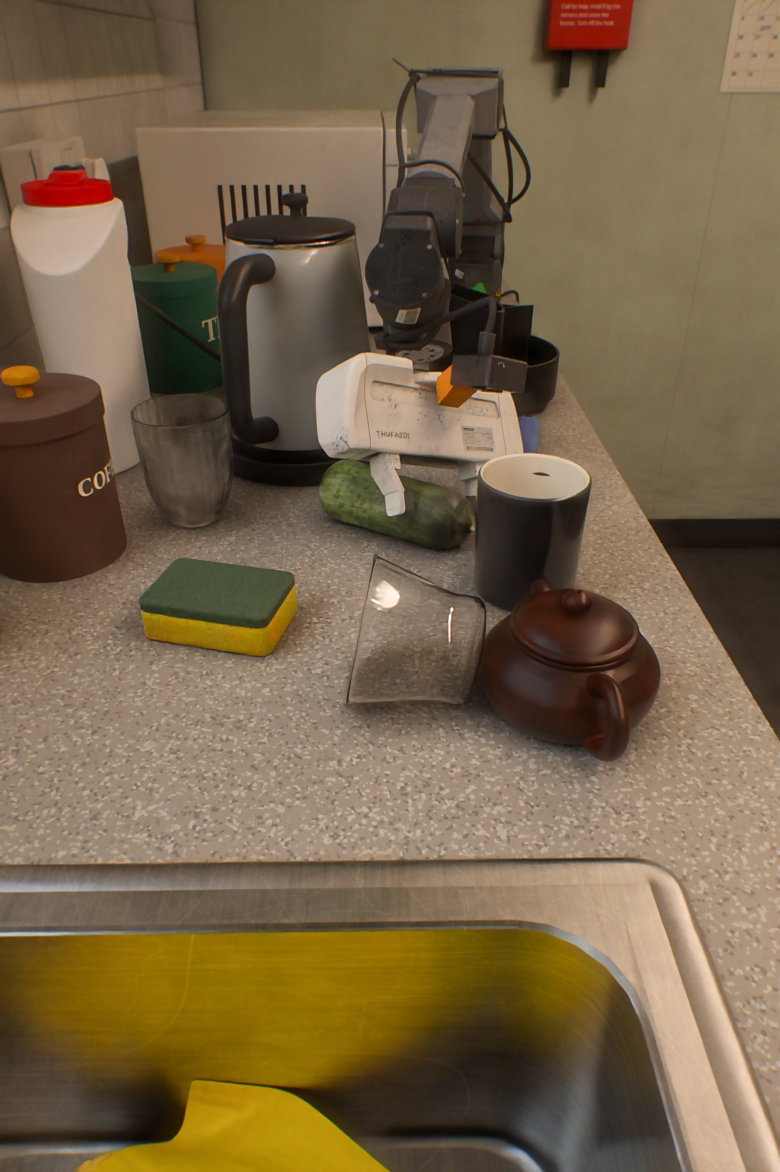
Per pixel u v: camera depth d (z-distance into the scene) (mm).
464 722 513
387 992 412
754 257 2092
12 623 604
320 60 1855
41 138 934
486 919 393
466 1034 429
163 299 953
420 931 392
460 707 525
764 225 2052
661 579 653
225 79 1872
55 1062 435
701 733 504
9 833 440
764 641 2124
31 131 907
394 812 452
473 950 399
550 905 399
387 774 476
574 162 1972
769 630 2164
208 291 974
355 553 689
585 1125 414
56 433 595
